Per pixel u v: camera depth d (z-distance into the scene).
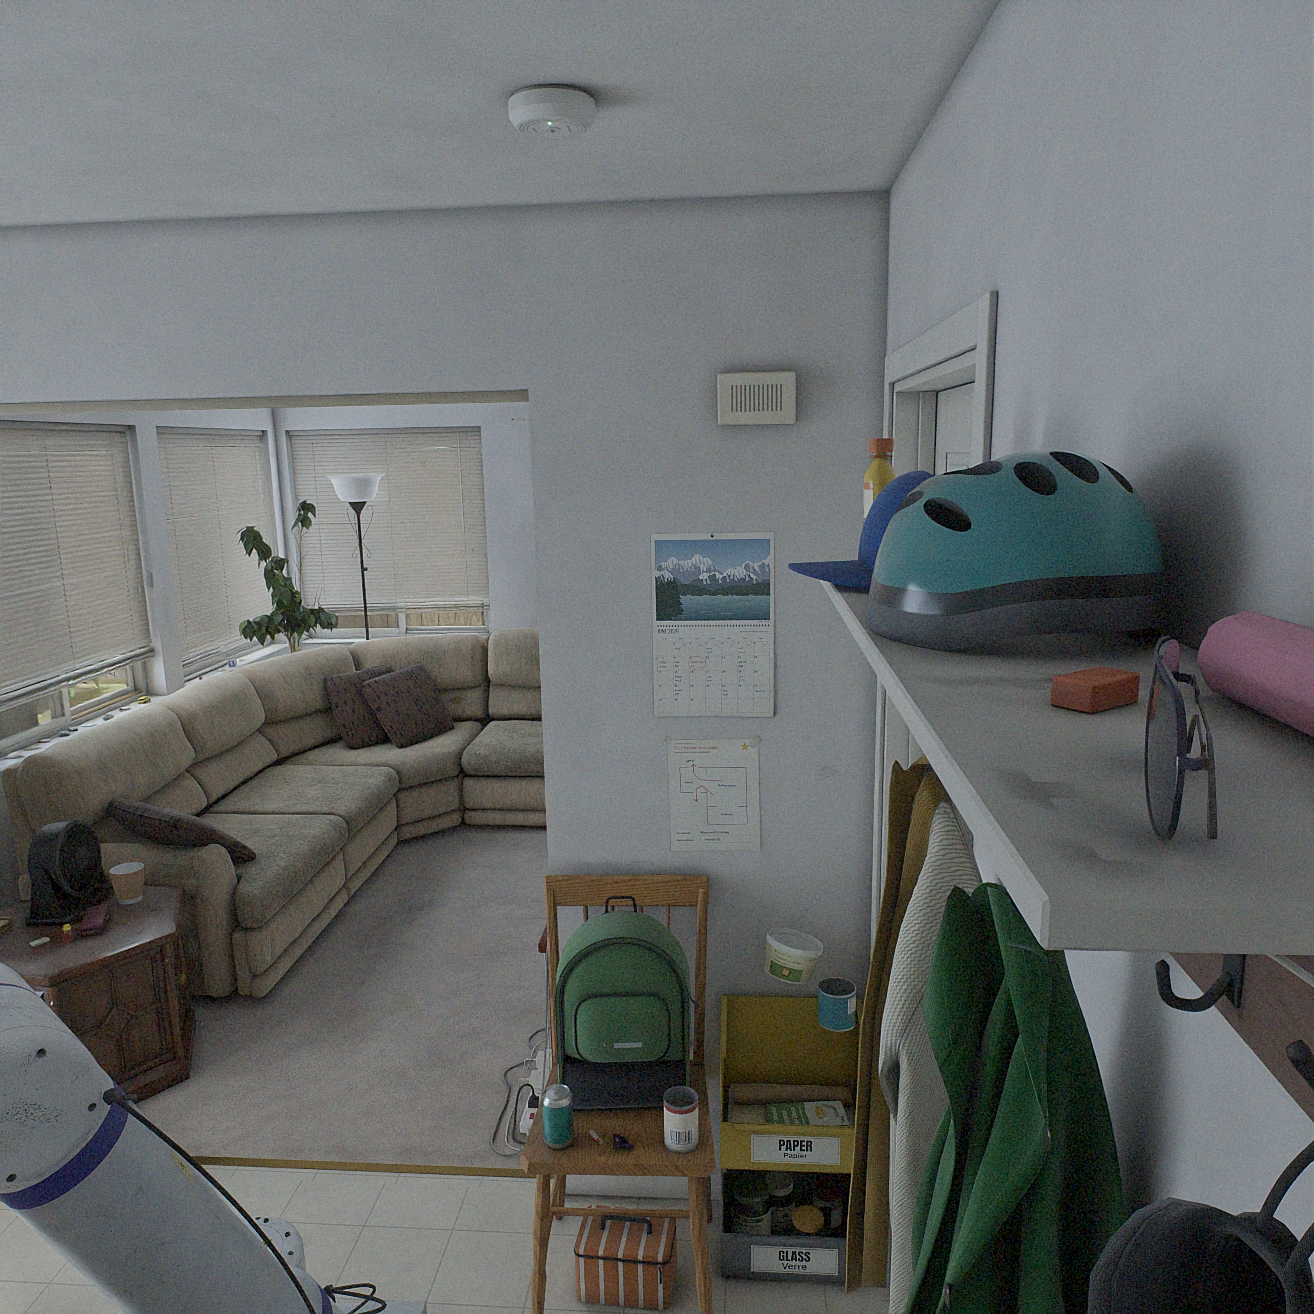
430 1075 3.267
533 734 5.593
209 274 2.342
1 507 3.846
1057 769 0.463
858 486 2.316
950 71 1.498
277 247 2.317
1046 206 1.074
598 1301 2.372
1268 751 0.483
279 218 2.304
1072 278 0.991
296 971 3.946
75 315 2.386
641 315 2.281
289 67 1.432
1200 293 0.716
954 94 1.532
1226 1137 0.681
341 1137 2.978
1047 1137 0.790
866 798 2.459
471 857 5.026
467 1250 2.546
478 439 5.972
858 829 2.476
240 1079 3.266
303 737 5.250
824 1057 2.583
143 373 2.400
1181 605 0.748
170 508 4.985
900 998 1.179
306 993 3.782
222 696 4.696
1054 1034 0.819
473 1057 3.360
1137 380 0.830
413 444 6.009
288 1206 2.708
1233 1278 0.501
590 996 2.262
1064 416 1.017
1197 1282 0.486
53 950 3.068
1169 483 0.768
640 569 2.394
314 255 2.314
